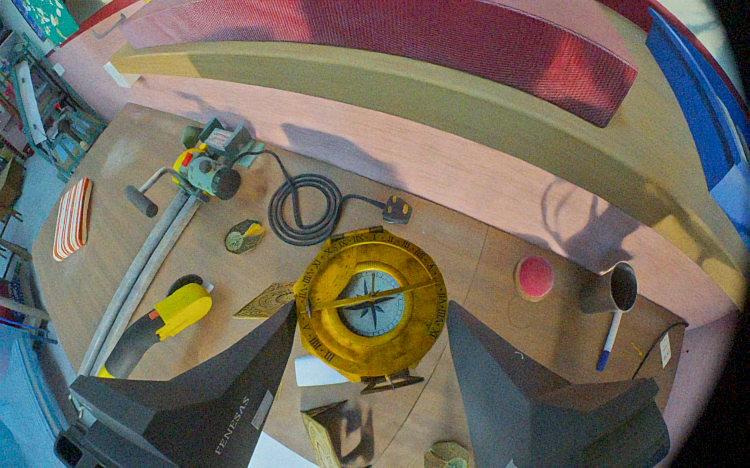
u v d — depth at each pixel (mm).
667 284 143
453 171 330
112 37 479
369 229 125
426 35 56
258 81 100
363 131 368
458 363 76
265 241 454
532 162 59
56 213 697
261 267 433
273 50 83
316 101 365
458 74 59
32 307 1409
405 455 244
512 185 280
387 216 399
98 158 755
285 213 471
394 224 415
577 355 228
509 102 52
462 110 62
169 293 358
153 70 138
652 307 182
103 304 468
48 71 1703
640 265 185
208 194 443
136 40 128
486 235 367
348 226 432
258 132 550
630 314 206
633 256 190
